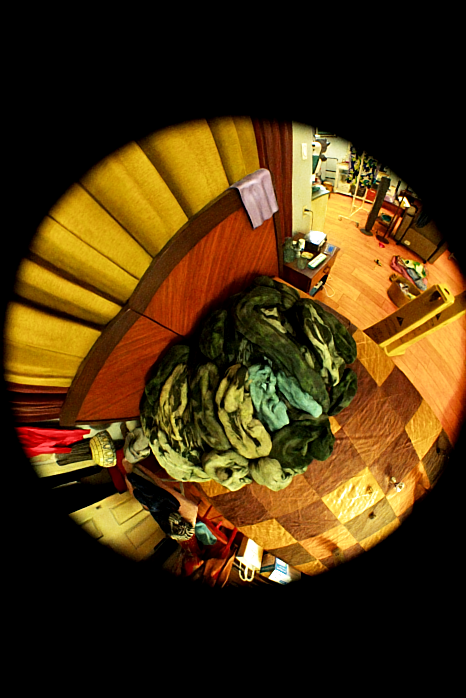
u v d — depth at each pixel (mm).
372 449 367
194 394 462
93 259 211
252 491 484
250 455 382
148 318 446
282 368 456
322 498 371
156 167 146
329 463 427
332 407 447
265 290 491
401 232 758
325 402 427
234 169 248
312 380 419
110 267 270
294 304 482
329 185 1595
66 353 266
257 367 466
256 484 493
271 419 402
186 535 363
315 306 436
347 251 1247
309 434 373
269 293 487
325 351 401
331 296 1193
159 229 288
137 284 356
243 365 480
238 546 669
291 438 376
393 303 922
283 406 417
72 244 136
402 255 928
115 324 346
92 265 221
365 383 472
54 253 111
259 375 455
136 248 311
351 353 401
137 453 701
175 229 340
